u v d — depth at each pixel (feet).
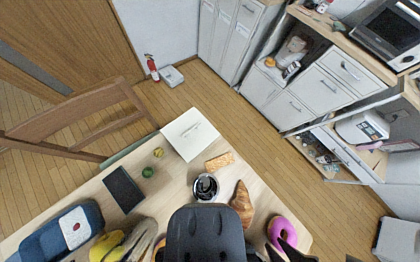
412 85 1.712
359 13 2.043
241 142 3.952
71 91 3.024
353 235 3.302
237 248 0.181
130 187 1.075
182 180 1.195
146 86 4.258
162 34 3.447
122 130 3.518
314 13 2.141
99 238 0.923
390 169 3.090
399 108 2.361
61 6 1.851
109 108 3.724
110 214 0.998
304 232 1.166
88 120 3.475
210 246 0.182
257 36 2.927
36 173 2.755
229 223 0.200
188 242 0.185
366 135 2.320
